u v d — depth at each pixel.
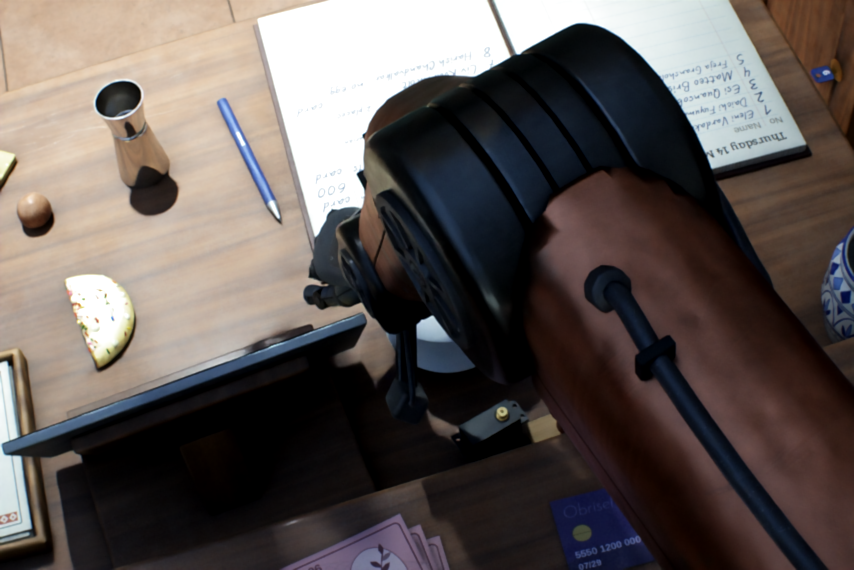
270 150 1.170
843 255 0.967
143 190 1.157
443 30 1.214
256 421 1.015
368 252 0.705
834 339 1.022
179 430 1.015
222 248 1.120
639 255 0.394
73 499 1.006
